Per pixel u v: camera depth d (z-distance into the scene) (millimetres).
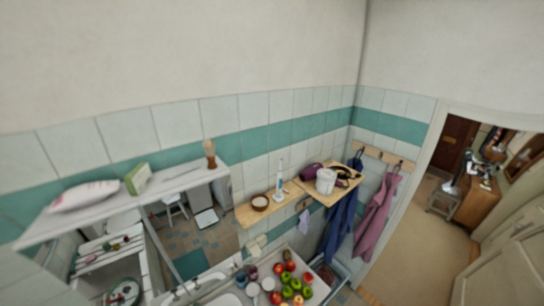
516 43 499
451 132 3362
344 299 1554
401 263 1833
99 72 367
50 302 442
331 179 859
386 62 941
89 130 395
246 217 777
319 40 781
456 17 594
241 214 793
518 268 949
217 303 934
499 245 1171
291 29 667
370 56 1006
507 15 499
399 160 1015
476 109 636
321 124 1032
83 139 391
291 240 1385
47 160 346
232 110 645
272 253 1247
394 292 1543
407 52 831
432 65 750
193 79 523
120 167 476
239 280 1076
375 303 1474
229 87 606
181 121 546
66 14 282
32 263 383
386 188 1068
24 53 267
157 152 532
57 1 268
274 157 882
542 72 481
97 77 369
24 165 318
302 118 905
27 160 319
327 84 936
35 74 285
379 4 852
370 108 1105
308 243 1662
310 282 1040
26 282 390
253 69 636
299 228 1324
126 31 370
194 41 481
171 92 498
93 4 302
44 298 429
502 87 545
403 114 946
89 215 359
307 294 948
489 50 546
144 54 418
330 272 1706
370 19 927
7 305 388
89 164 418
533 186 1429
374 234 1170
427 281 1575
